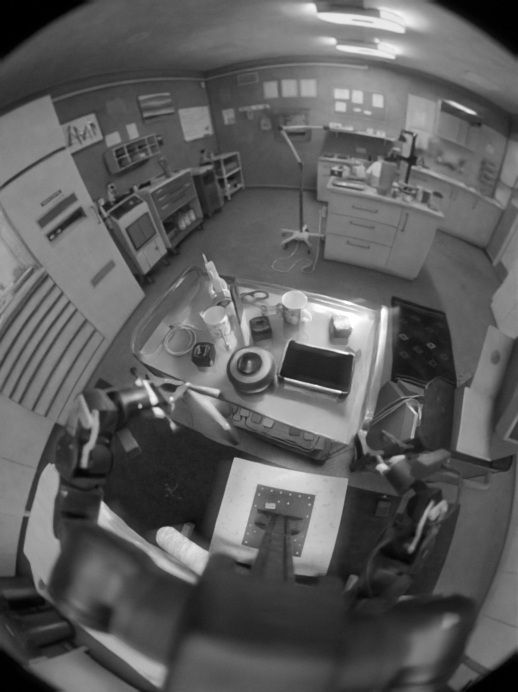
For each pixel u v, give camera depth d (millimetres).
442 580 579
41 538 407
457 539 715
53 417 1283
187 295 924
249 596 105
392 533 256
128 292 1870
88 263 1355
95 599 67
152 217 1970
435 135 1491
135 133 1499
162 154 2031
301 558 574
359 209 1444
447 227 2306
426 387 526
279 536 384
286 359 670
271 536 401
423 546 193
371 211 1412
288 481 739
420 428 475
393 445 416
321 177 2582
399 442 411
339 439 560
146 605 76
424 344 1484
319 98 1758
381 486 1040
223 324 727
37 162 581
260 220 2716
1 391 804
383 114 1622
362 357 683
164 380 432
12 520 694
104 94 814
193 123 2139
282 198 3139
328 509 665
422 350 1459
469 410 317
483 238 2043
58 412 1333
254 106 2110
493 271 1937
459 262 2030
